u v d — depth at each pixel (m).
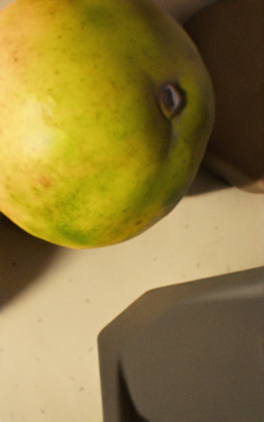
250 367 0.078
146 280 0.274
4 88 0.187
